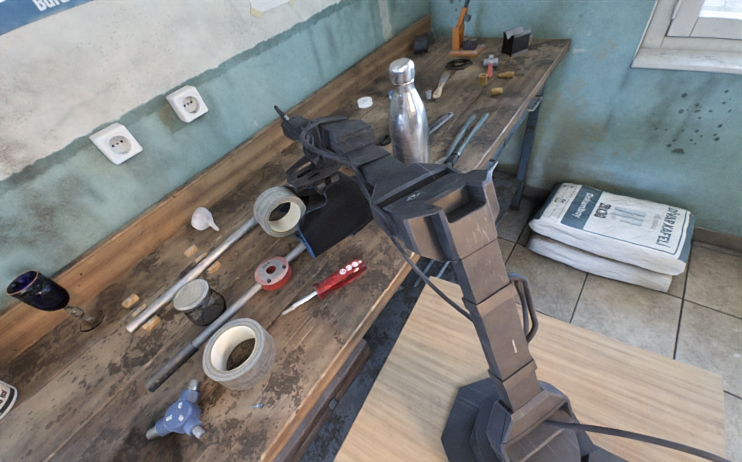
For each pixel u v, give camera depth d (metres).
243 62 0.863
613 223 1.324
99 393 0.575
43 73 0.581
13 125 0.573
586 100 1.351
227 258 0.747
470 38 1.383
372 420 0.537
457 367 0.569
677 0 1.071
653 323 1.277
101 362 0.618
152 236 0.799
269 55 0.916
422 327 0.630
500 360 0.324
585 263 1.416
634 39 1.139
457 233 0.271
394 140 0.660
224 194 0.919
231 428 0.494
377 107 1.112
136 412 0.539
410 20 1.378
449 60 1.269
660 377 0.505
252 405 0.512
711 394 0.479
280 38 0.926
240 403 0.517
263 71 0.918
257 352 0.518
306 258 0.702
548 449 0.406
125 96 0.686
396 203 0.326
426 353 0.595
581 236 1.346
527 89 1.011
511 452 0.364
